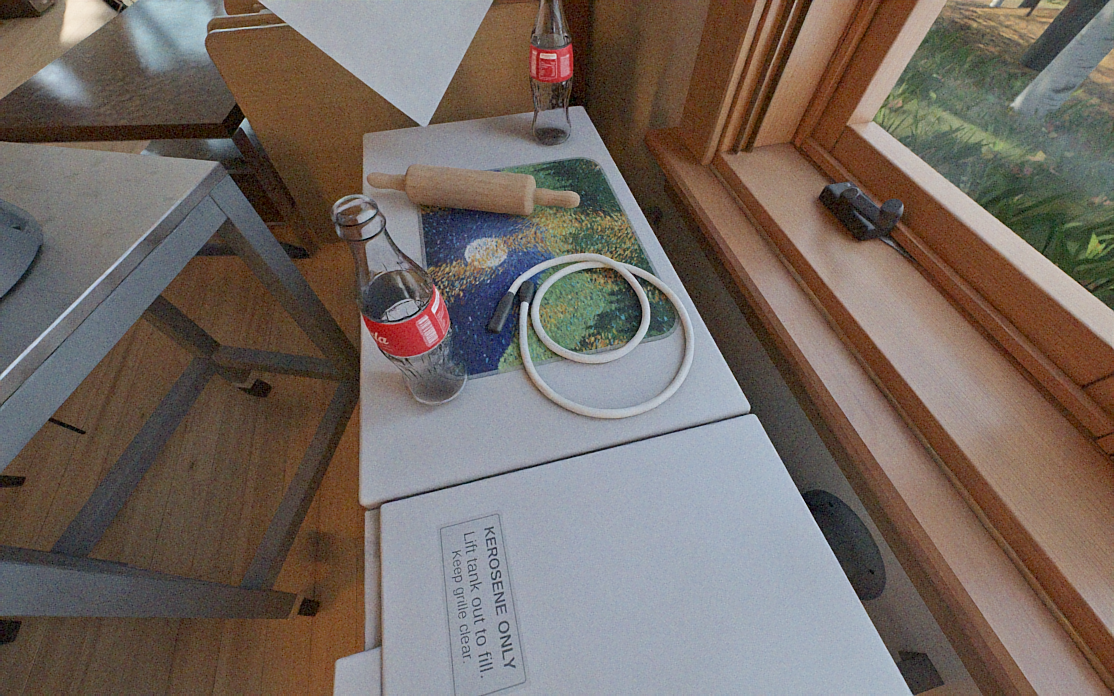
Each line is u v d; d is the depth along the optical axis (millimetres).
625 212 468
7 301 379
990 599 301
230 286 1287
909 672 402
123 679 759
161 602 496
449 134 558
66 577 398
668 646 249
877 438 369
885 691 238
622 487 301
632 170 877
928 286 439
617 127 909
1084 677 277
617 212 468
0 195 464
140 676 761
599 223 458
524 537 282
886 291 435
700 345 369
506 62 669
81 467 975
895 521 345
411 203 478
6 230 395
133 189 470
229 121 1008
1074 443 343
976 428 351
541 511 292
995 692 336
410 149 539
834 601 262
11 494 941
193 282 1296
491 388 346
